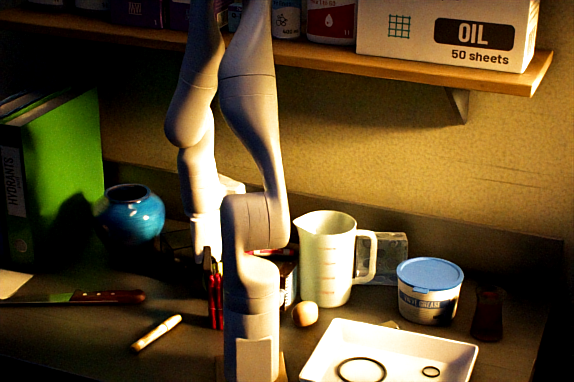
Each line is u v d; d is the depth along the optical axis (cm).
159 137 221.8
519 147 191.3
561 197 192.0
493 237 194.7
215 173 177.2
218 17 188.2
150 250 204.3
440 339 171.0
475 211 199.9
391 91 196.7
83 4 198.6
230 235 149.2
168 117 168.3
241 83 150.3
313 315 179.8
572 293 198.8
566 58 181.4
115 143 227.0
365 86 198.4
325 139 206.4
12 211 195.4
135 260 202.7
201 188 176.0
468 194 199.0
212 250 180.9
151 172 219.6
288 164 212.0
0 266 201.0
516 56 166.5
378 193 206.6
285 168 212.6
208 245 180.3
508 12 164.2
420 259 188.8
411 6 169.9
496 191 196.5
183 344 175.4
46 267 200.9
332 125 204.5
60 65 224.4
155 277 197.8
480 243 196.2
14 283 194.1
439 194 201.4
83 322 181.6
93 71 221.6
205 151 175.2
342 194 209.9
